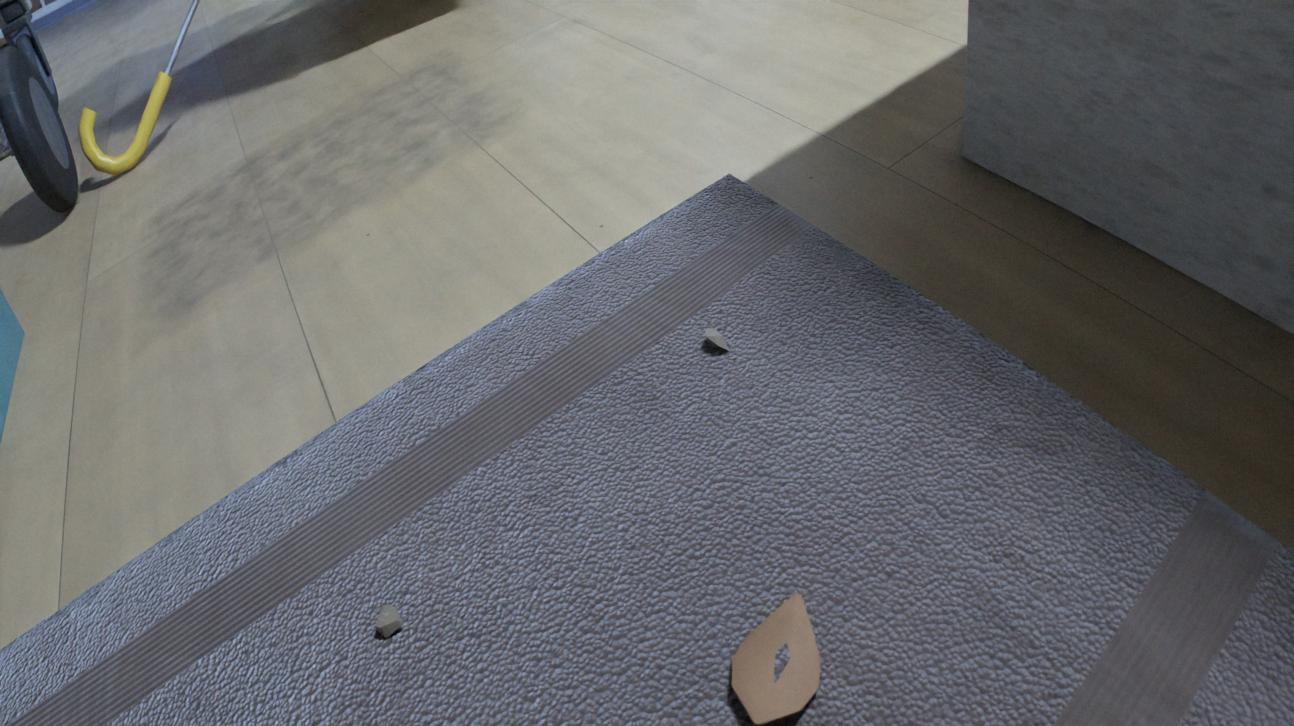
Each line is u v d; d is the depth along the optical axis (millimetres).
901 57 626
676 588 307
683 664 283
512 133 653
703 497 337
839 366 372
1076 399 324
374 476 376
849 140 541
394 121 732
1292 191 310
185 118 930
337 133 746
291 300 534
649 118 622
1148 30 349
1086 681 239
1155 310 366
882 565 295
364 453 389
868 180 500
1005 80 445
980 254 426
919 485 315
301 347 489
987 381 343
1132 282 384
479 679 293
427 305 494
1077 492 291
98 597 348
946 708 249
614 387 395
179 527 375
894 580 289
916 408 342
